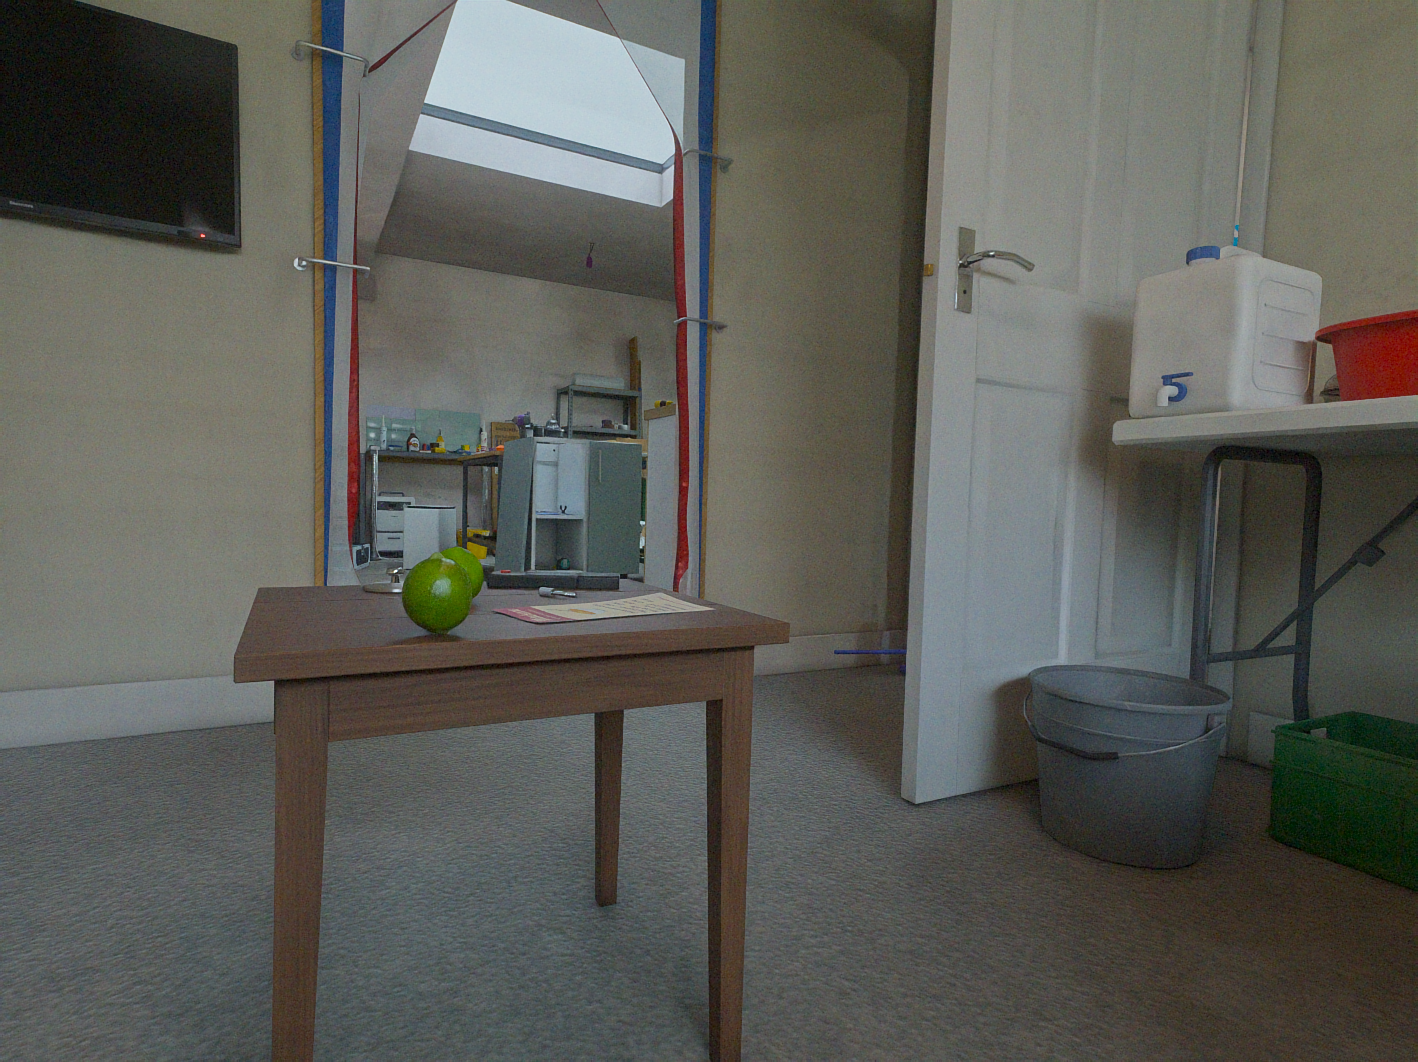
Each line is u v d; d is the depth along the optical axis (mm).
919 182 2750
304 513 1916
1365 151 1640
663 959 968
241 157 1817
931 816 1436
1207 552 1429
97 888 1111
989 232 1489
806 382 2579
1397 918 1140
